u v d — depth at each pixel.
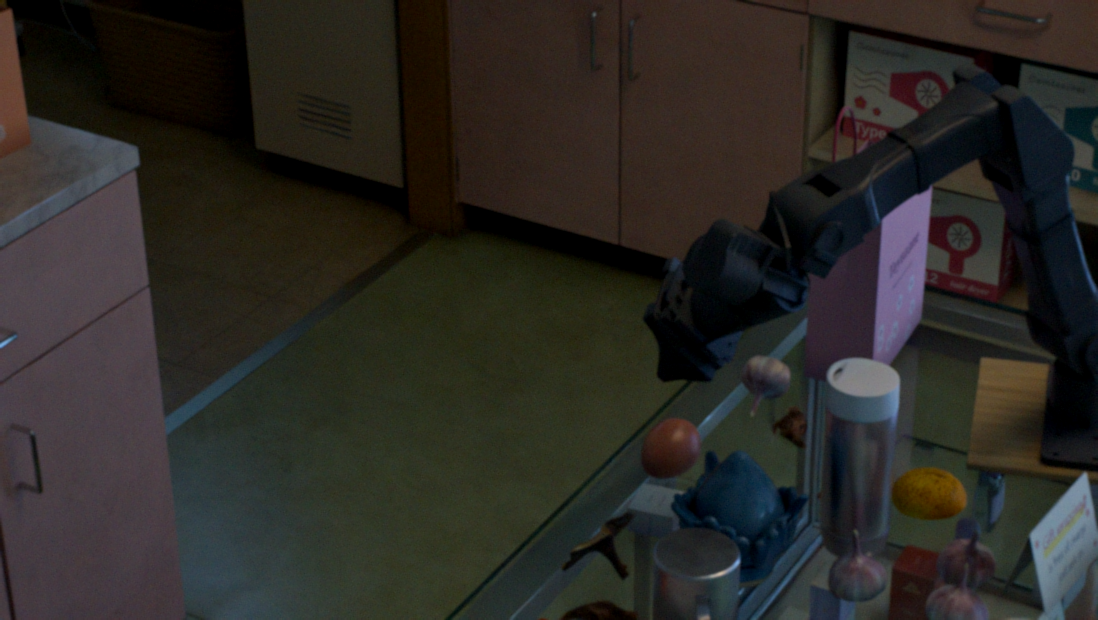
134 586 3.496
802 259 2.186
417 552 3.920
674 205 4.556
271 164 5.175
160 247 4.871
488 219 4.910
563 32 4.512
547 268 4.771
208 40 5.194
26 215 3.067
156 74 5.336
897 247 2.583
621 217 4.639
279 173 5.164
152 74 5.341
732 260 2.159
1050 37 3.976
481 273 4.756
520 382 4.387
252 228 4.940
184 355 4.490
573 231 4.722
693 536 2.188
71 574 3.354
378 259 4.814
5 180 3.144
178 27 5.211
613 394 4.345
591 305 4.636
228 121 5.309
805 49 4.250
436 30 4.663
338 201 5.043
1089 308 2.421
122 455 3.386
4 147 3.202
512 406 4.314
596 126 4.571
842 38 4.363
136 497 3.442
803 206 2.194
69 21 5.690
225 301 4.670
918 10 4.084
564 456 4.166
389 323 4.585
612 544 2.317
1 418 3.132
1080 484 2.308
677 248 4.599
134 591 3.500
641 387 4.365
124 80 5.403
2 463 3.158
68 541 3.328
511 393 4.353
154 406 3.423
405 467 4.143
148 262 4.815
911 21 4.101
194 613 3.786
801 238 2.183
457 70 4.695
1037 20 3.935
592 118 4.568
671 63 4.410
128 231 3.265
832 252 2.195
